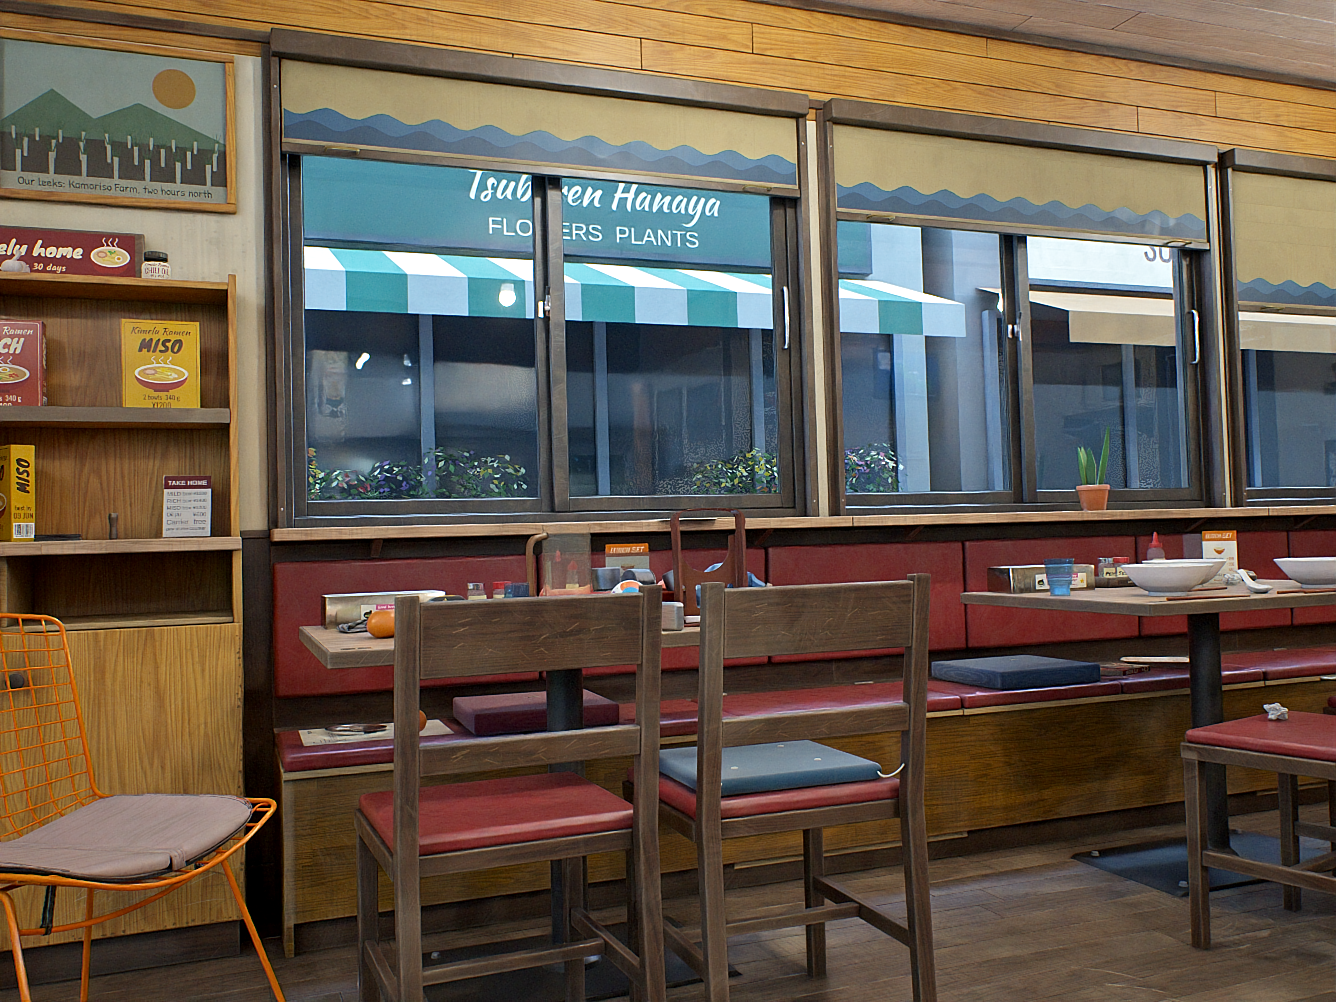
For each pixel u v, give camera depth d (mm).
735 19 3482
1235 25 3830
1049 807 3209
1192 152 4019
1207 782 2985
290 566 2903
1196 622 3006
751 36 3498
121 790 2413
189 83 2916
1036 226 3819
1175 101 4089
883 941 2488
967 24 3765
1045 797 3206
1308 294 4246
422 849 1702
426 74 3109
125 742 2420
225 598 2880
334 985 2325
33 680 2364
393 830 1673
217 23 2953
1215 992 2168
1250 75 4198
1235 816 3463
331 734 2754
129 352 2662
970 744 3126
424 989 2285
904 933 1979
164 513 2763
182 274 2897
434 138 3115
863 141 3596
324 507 3060
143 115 2874
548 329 3301
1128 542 3854
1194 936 2400
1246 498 4081
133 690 2430
